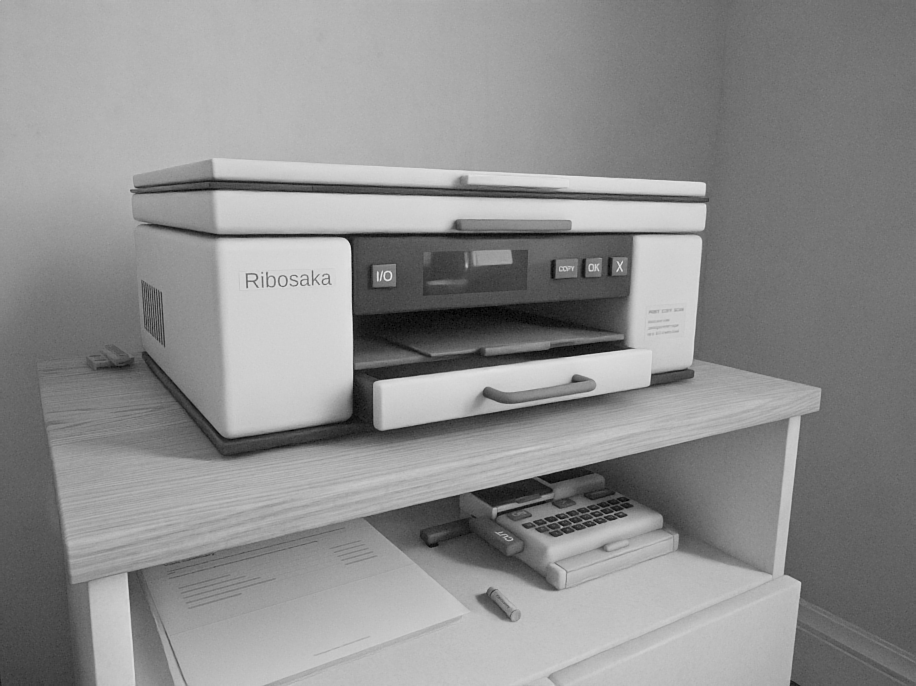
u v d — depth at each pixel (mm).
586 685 522
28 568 755
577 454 487
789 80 1090
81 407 538
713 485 716
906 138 956
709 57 1168
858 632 1066
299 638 537
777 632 652
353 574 631
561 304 663
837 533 1086
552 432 496
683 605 613
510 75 971
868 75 991
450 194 480
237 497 377
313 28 819
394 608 579
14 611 755
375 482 405
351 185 446
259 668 502
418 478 421
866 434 1035
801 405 623
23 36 676
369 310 462
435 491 429
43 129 697
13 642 760
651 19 1088
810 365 1100
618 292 578
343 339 455
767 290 1152
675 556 699
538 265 530
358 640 535
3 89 675
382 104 879
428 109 914
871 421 1027
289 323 434
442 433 490
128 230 752
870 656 1045
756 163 1149
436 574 657
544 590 633
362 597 594
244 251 413
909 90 948
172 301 523
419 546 711
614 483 839
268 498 377
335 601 588
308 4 811
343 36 839
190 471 413
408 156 910
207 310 427
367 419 464
